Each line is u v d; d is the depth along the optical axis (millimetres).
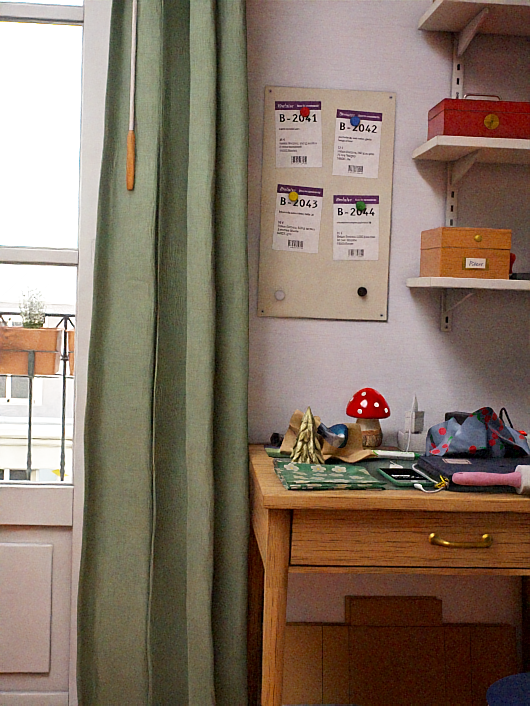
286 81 2214
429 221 2261
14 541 2252
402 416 2286
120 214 2004
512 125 2039
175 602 2066
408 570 1736
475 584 2266
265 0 2198
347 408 2175
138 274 1975
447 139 2011
